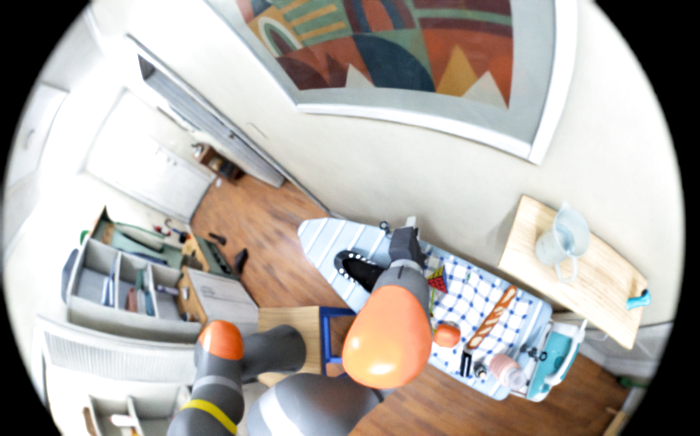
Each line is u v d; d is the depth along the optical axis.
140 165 2.435
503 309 0.490
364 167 0.650
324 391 0.239
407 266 0.361
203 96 0.752
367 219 1.356
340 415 0.211
